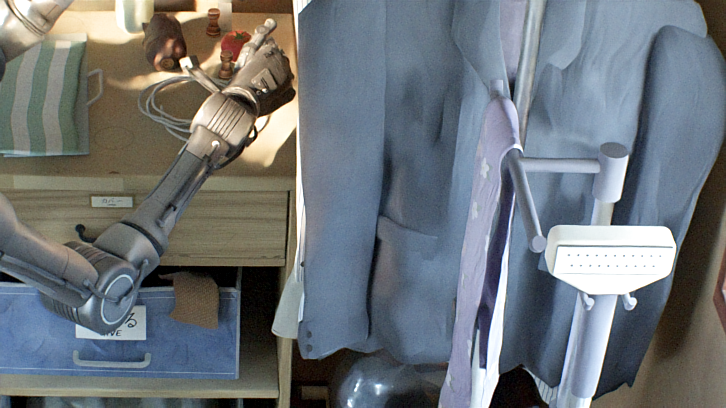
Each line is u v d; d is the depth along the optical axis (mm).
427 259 2203
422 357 2325
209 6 2914
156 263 2267
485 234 1855
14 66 2682
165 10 2911
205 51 2776
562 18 1955
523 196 1699
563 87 2011
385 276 2262
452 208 2141
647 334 2170
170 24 2732
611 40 1965
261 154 2541
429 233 2184
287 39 2826
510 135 1779
